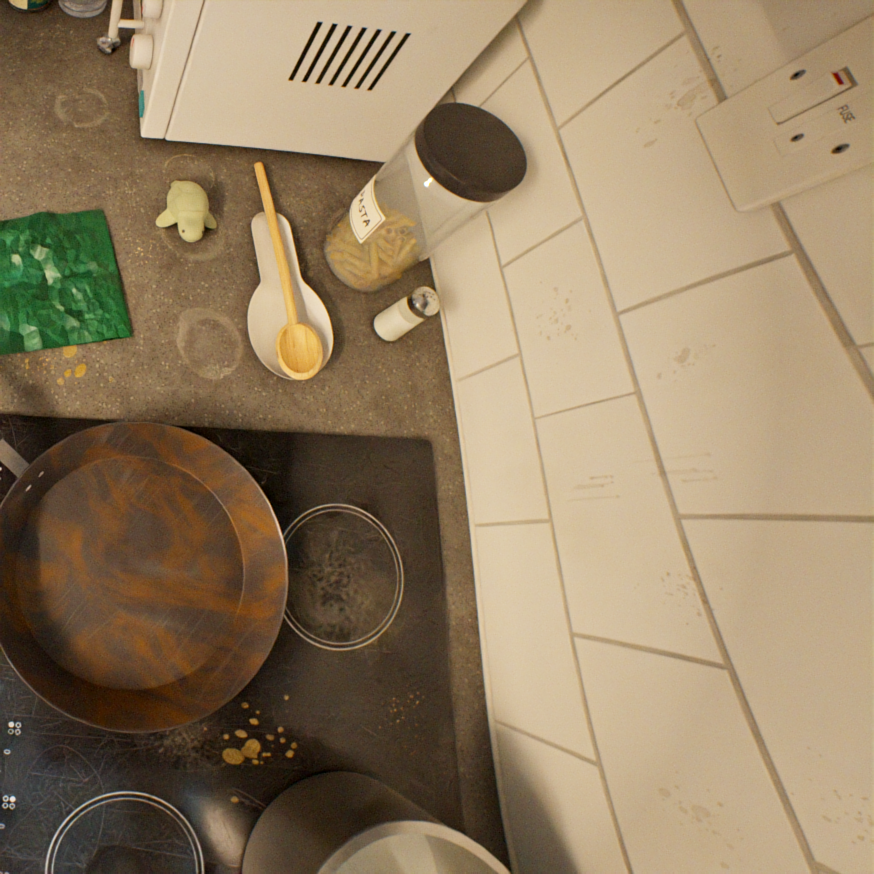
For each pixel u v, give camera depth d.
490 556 0.513
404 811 0.383
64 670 0.495
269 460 0.561
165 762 0.474
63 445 0.520
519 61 0.501
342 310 0.619
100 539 0.533
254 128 0.637
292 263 0.620
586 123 0.430
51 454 0.519
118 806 0.463
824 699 0.288
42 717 0.488
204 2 0.482
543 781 0.428
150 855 0.449
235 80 0.568
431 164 0.440
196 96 0.597
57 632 0.507
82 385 0.591
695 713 0.336
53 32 0.750
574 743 0.406
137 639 0.505
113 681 0.493
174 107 0.619
